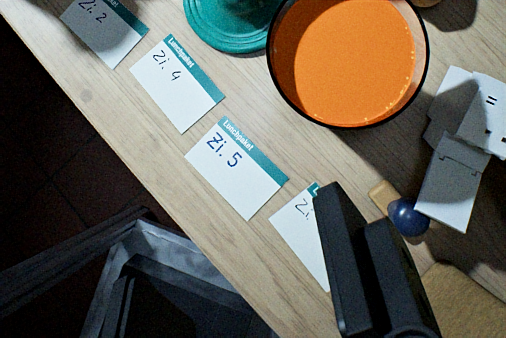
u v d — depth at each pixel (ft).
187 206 1.298
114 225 3.238
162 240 3.530
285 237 1.240
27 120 4.392
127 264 3.236
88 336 3.466
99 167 4.205
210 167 1.306
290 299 1.211
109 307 0.403
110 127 1.374
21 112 4.416
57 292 4.042
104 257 4.044
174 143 1.337
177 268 3.474
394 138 1.251
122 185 4.144
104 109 1.387
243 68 1.349
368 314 0.263
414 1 1.226
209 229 1.277
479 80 0.972
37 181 4.265
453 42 1.275
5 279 1.941
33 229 4.184
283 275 1.226
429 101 1.255
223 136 1.317
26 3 1.492
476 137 0.954
